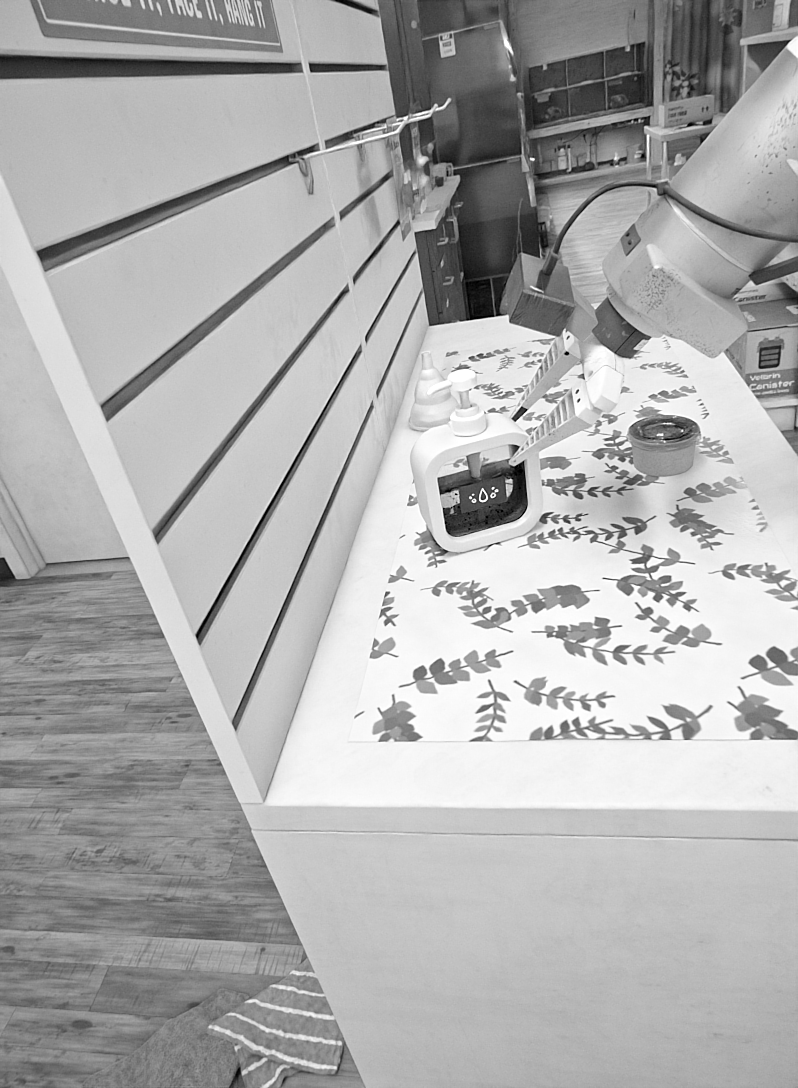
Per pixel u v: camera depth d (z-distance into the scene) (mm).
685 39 8010
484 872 526
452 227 3423
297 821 526
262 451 570
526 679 576
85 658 2264
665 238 537
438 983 622
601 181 8496
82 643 2338
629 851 488
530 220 3877
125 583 2612
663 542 698
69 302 348
